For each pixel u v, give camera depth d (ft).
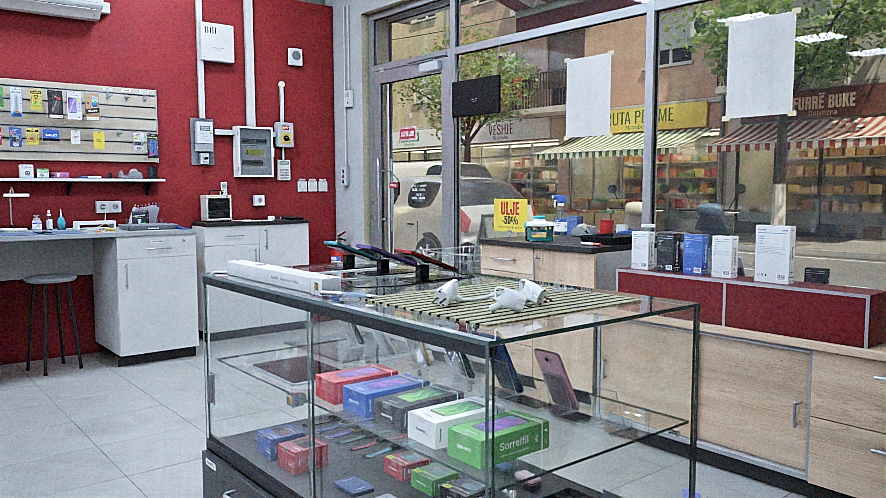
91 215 17.199
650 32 13.034
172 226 16.638
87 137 16.977
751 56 11.712
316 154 20.804
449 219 17.675
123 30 17.375
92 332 17.385
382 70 19.432
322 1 21.118
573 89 14.572
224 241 18.425
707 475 9.955
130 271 15.839
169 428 11.946
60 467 10.318
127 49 17.458
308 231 20.806
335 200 21.292
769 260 9.501
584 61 14.319
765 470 9.691
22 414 12.724
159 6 17.852
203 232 18.140
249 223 18.741
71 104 16.430
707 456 10.341
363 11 19.624
